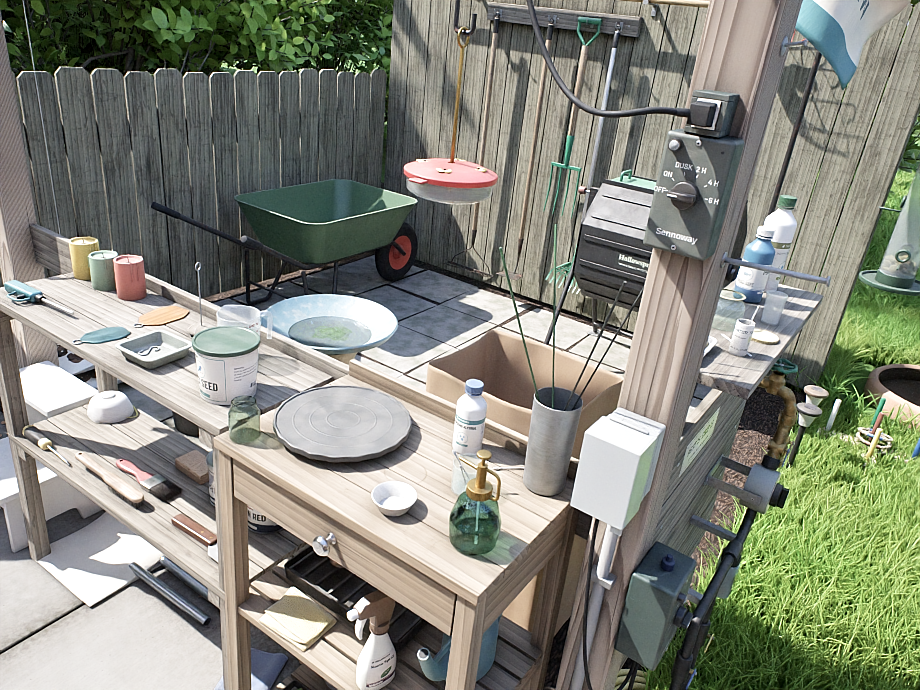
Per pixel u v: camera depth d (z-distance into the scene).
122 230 3.401
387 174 4.799
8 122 2.033
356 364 1.488
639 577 1.155
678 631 2.008
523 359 1.992
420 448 1.289
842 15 1.276
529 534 1.106
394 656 1.266
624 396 1.083
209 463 1.710
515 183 4.251
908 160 5.459
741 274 1.453
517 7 3.880
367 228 3.743
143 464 1.877
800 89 3.262
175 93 3.402
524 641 1.397
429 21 4.271
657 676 1.875
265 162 3.965
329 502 1.127
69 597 2.018
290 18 5.843
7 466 2.164
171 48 5.514
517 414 1.630
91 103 3.104
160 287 1.857
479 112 4.250
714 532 1.576
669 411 1.046
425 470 1.230
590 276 3.306
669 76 3.569
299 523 1.194
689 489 1.457
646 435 1.014
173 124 3.443
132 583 2.083
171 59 5.883
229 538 1.339
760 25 0.836
